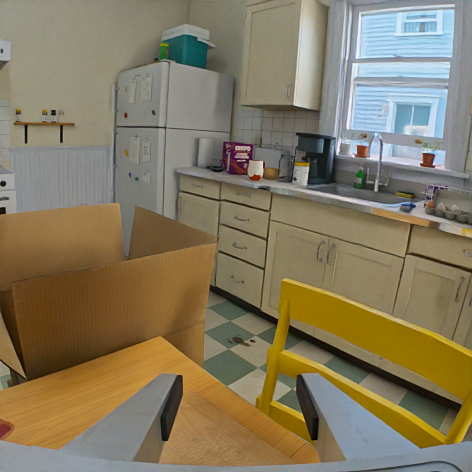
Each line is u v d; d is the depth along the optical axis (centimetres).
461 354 42.9
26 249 91.8
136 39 292.9
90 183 297.6
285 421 65.6
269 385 66.8
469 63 163.8
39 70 240.7
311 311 62.3
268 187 196.6
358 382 168.6
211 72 267.0
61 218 99.1
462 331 134.4
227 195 227.6
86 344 63.0
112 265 60.8
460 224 131.7
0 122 229.3
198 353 87.3
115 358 60.9
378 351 53.9
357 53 221.8
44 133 257.3
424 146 195.9
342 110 229.5
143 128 262.2
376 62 208.3
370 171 217.0
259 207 209.3
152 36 303.4
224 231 234.2
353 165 224.9
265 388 67.1
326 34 224.2
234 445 42.4
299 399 12.1
